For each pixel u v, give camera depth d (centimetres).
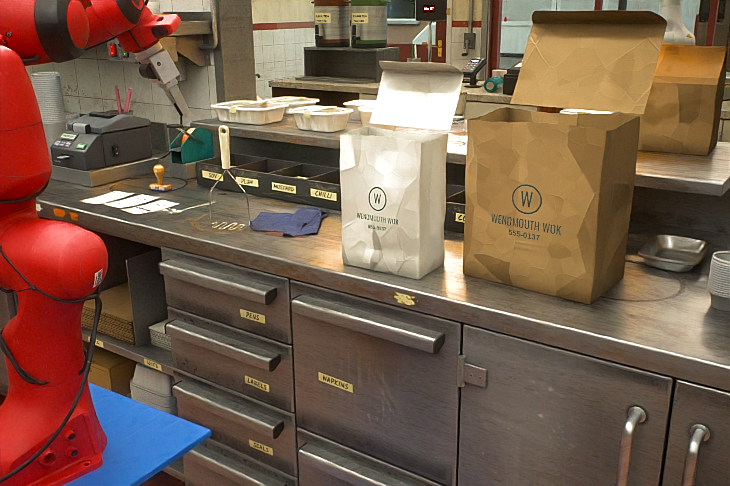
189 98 257.9
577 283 127.8
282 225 175.3
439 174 140.9
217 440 183.3
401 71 148.5
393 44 723.4
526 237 131.3
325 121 210.4
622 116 132.6
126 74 274.3
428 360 137.7
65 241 99.8
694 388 109.9
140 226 178.2
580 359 119.5
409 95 146.7
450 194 185.1
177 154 226.7
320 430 160.2
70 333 108.6
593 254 124.8
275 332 160.3
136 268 198.8
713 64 173.0
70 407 111.0
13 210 104.9
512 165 129.7
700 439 108.1
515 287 136.0
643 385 114.3
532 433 128.4
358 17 444.6
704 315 123.0
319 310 145.9
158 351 201.2
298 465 168.8
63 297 101.9
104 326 210.8
